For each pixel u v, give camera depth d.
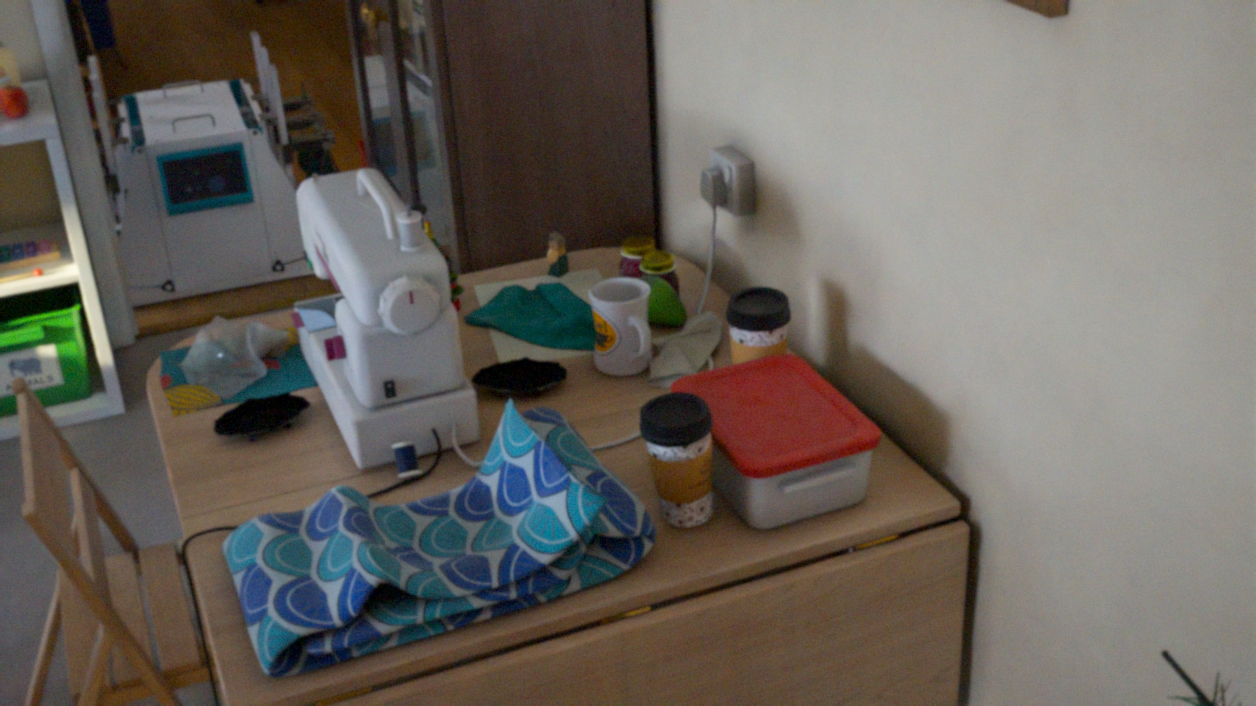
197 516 1.919
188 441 2.088
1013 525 1.797
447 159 2.476
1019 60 1.583
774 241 2.256
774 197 2.222
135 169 4.070
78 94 3.722
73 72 3.695
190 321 4.140
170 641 2.183
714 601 1.754
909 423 1.984
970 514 1.887
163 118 4.249
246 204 4.214
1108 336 1.544
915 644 1.910
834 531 1.824
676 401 1.815
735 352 2.057
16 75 3.411
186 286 4.258
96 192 3.830
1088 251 1.544
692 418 1.780
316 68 6.199
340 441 2.068
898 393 1.995
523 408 2.124
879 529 1.834
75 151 3.764
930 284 1.856
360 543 1.697
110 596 2.075
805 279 2.184
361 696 1.636
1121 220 1.484
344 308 1.949
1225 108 1.317
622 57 2.514
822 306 2.152
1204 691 1.524
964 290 1.785
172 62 6.375
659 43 2.511
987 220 1.706
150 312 4.210
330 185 2.140
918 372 1.932
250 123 4.577
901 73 1.811
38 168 3.761
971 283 1.767
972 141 1.700
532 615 1.707
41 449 2.127
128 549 2.392
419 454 2.006
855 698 1.910
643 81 2.548
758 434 1.844
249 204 4.217
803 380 1.958
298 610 1.638
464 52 2.407
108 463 3.499
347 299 1.946
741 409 1.900
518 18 2.417
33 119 3.391
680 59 2.442
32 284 3.491
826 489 1.834
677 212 2.603
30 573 3.124
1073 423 1.636
